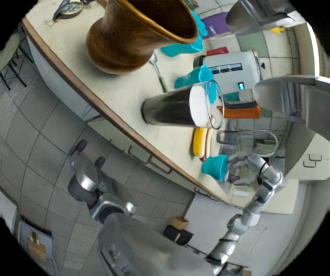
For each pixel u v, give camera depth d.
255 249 0.691
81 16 0.090
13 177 0.256
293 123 0.433
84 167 0.336
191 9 0.244
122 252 0.115
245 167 0.341
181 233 1.472
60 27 0.071
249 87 0.272
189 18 0.096
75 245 0.583
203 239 1.429
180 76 0.291
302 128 0.285
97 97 0.156
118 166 1.089
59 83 0.270
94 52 0.096
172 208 1.761
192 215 1.903
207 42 0.441
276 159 0.790
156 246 0.143
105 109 0.166
